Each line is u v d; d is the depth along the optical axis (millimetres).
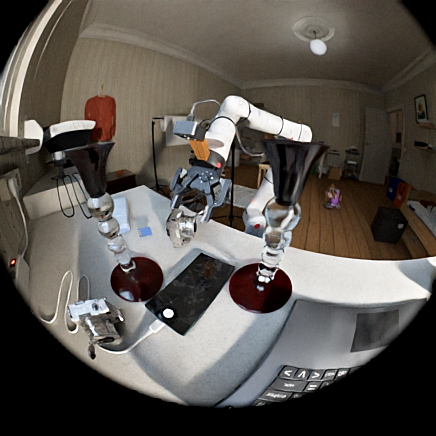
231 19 1266
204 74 2875
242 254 241
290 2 738
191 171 319
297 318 89
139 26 1094
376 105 2123
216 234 303
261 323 100
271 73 3193
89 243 189
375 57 948
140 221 322
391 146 2711
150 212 373
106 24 729
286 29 1326
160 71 1965
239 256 236
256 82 3964
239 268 207
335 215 1445
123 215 299
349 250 825
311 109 3367
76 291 68
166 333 76
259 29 1457
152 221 331
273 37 1617
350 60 1486
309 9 749
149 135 2103
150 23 1110
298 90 3436
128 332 56
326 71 2327
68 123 428
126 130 1742
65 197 290
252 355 51
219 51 2246
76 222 235
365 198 1734
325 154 3313
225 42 1914
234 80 3844
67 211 262
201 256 225
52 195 236
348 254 785
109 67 1214
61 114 828
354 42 953
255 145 4501
